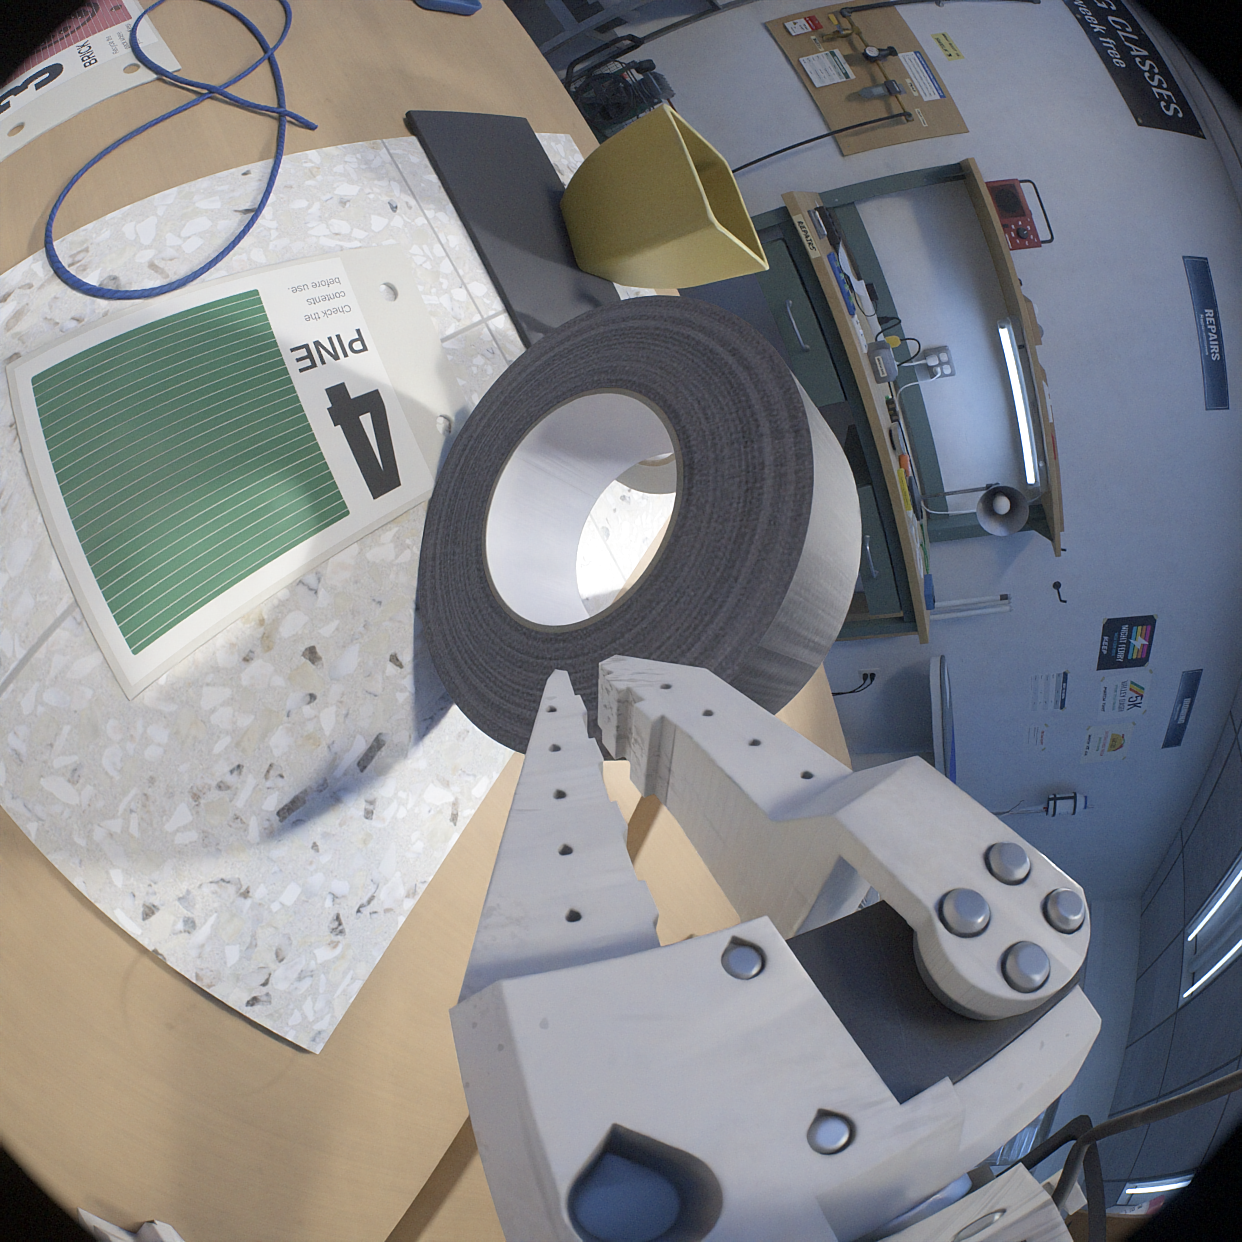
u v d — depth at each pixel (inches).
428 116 7.84
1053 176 40.98
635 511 12.54
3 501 3.25
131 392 4.46
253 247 5.64
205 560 5.33
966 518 79.06
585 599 10.90
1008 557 81.48
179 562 5.07
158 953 4.12
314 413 6.54
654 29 49.00
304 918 5.80
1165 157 25.43
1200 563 60.13
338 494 6.83
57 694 3.80
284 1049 5.07
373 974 6.49
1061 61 25.53
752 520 5.02
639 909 2.35
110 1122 2.41
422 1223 5.54
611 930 2.25
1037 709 96.14
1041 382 53.22
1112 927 113.14
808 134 54.27
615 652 5.64
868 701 115.50
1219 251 28.85
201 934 4.65
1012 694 97.21
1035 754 103.07
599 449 7.74
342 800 6.57
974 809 2.28
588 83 48.02
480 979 1.99
